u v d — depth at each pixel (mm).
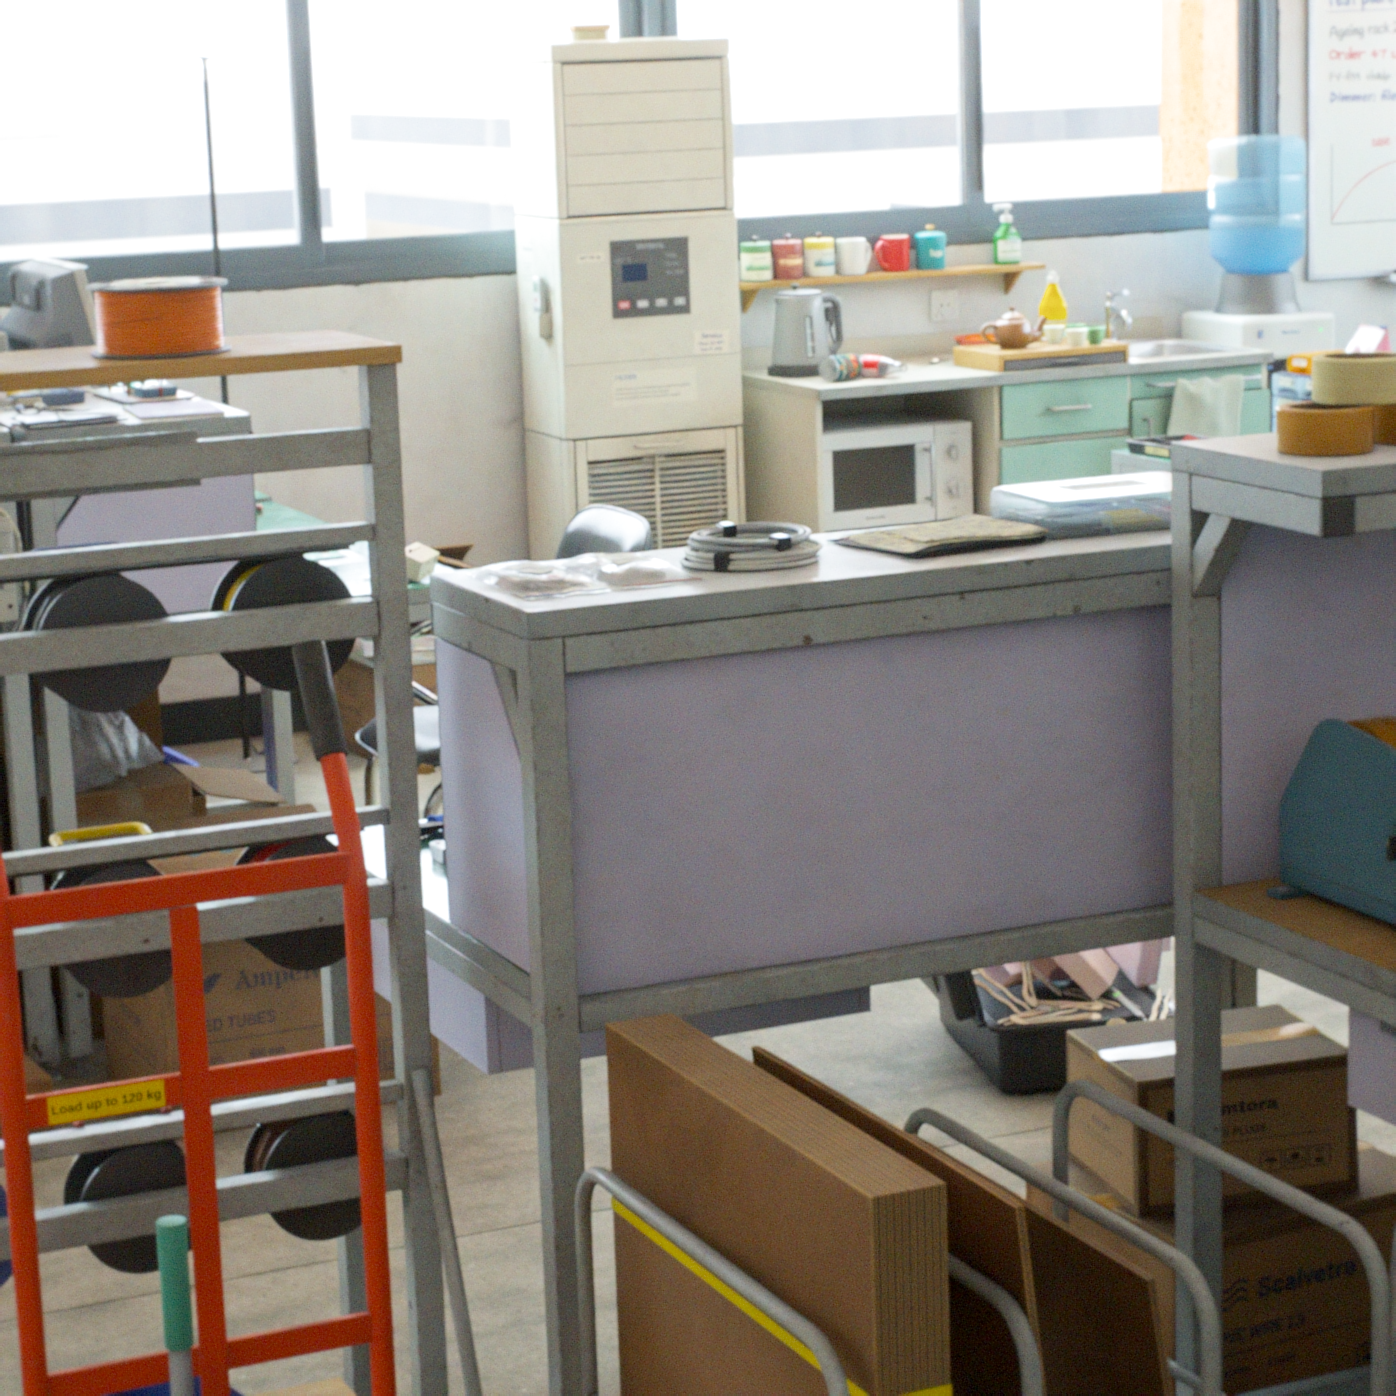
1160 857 3871
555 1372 3640
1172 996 6137
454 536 8849
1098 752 3812
